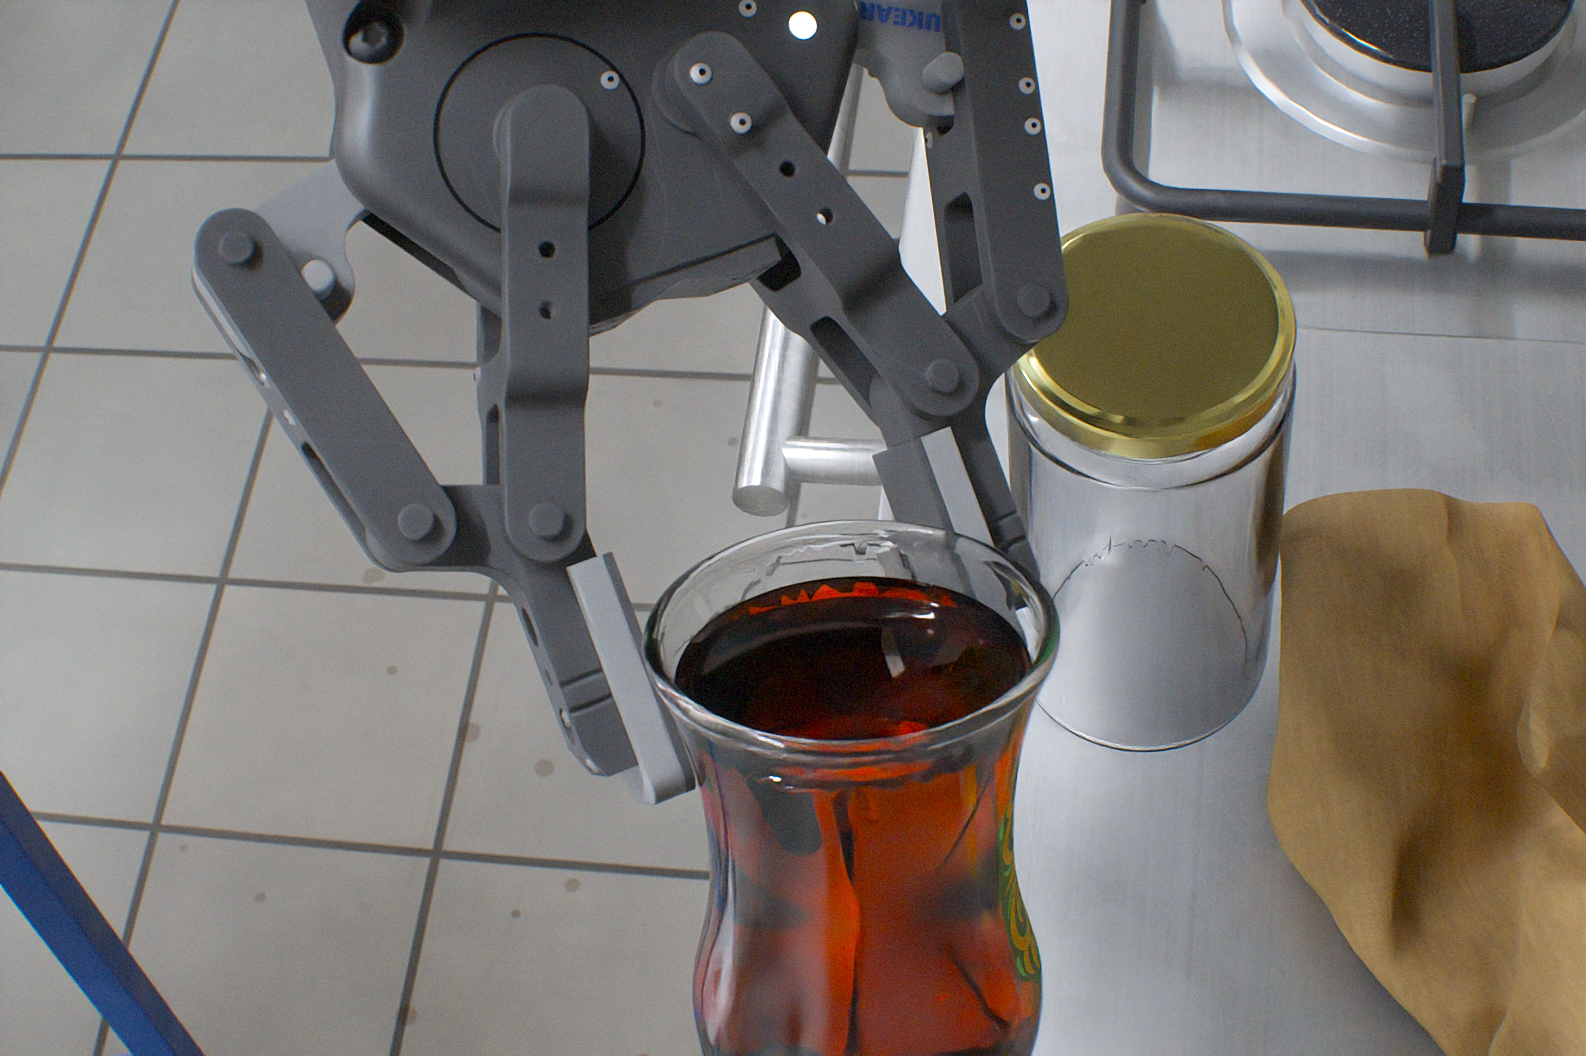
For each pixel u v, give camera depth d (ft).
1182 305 1.943
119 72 7.093
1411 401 2.449
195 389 6.415
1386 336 2.495
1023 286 1.325
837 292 1.286
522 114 1.245
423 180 1.259
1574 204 2.660
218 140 6.896
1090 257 1.977
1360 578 2.154
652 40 1.292
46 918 4.058
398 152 1.257
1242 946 2.153
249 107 6.955
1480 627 2.182
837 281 1.285
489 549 1.265
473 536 1.264
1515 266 2.620
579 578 1.262
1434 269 2.627
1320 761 2.086
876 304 1.306
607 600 1.264
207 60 7.077
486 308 1.338
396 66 1.260
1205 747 2.263
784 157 1.283
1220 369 1.906
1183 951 2.156
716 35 1.271
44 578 6.133
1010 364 1.338
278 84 6.993
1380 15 2.723
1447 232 2.609
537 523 1.251
